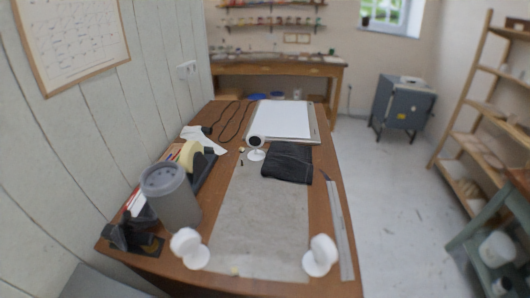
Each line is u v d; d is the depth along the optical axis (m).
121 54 0.485
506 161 1.064
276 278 0.368
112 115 0.492
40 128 0.277
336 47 2.364
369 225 1.343
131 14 0.487
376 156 2.033
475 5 1.199
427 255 1.070
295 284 0.357
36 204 0.261
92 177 0.427
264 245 0.435
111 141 0.496
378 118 2.204
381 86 2.109
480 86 1.351
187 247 0.344
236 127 0.894
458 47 1.587
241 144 0.781
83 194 0.394
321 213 0.508
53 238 0.295
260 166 0.670
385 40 2.193
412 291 0.893
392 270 1.033
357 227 1.338
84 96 0.386
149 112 0.669
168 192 0.366
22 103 0.227
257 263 0.397
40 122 0.273
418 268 1.007
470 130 1.487
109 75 0.459
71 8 0.284
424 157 1.990
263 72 2.109
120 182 0.536
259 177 0.626
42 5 0.214
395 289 0.927
